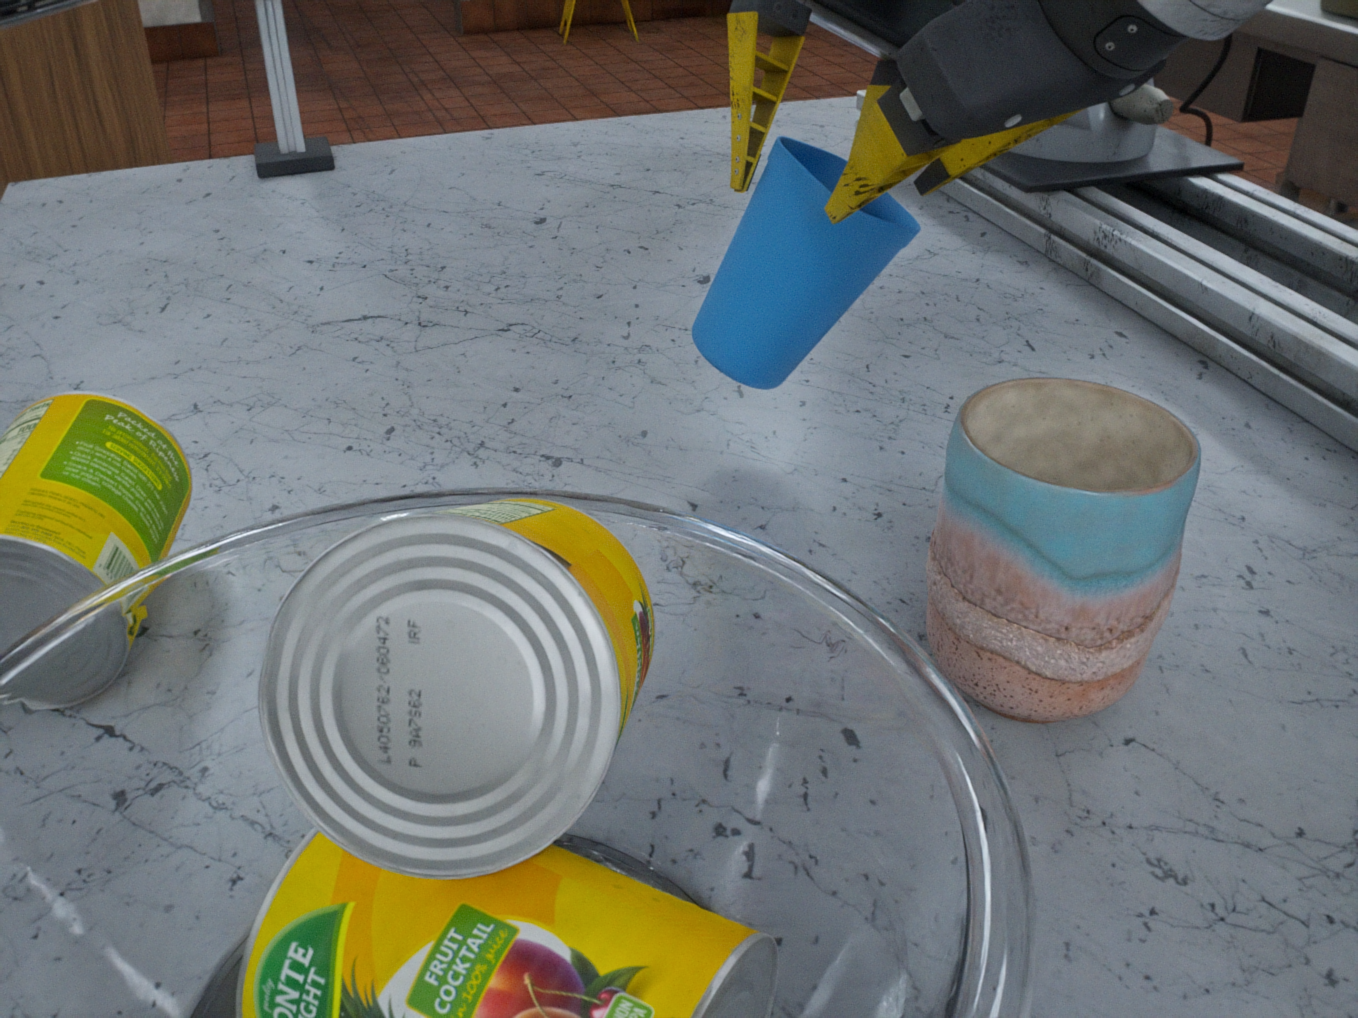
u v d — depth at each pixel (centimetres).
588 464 55.4
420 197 87.3
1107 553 34.9
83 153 199.0
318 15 592.3
